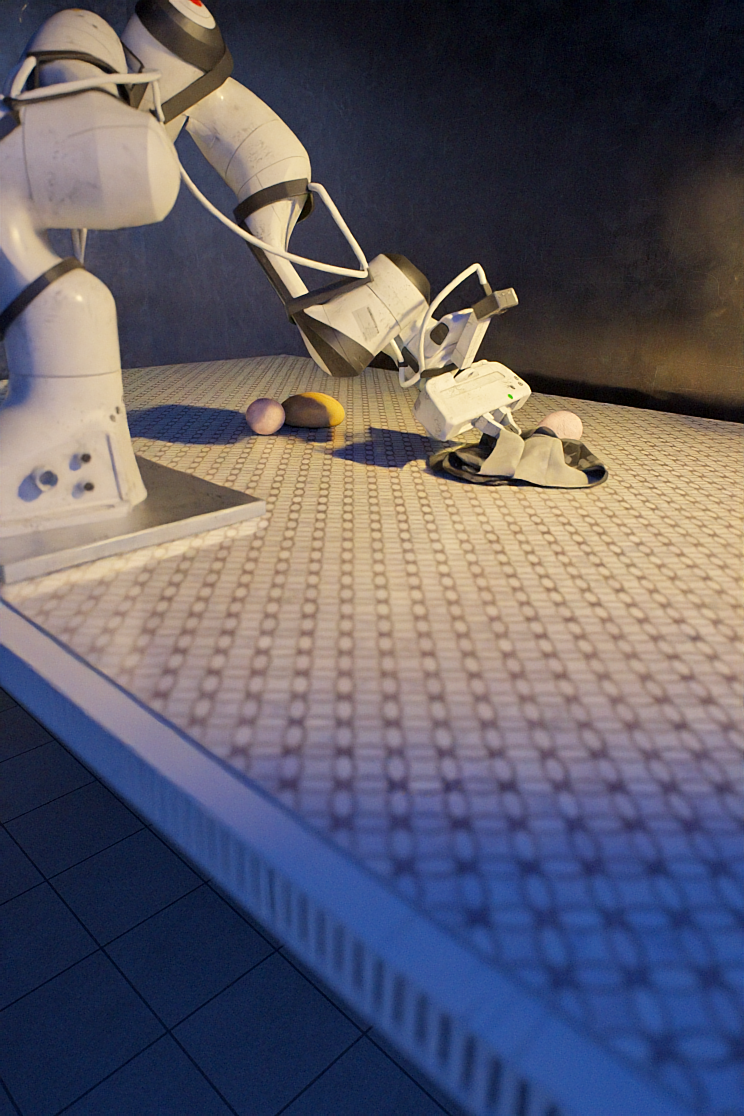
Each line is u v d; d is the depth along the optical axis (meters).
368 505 0.916
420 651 0.579
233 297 2.600
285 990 1.179
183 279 2.778
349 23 1.992
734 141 1.438
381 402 1.564
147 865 1.413
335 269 0.967
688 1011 0.305
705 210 1.502
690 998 0.311
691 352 1.585
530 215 1.764
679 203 1.532
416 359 1.079
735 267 1.488
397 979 0.333
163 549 0.766
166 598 0.658
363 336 1.015
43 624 0.608
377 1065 1.073
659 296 1.603
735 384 1.540
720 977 0.320
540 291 1.792
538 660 0.570
